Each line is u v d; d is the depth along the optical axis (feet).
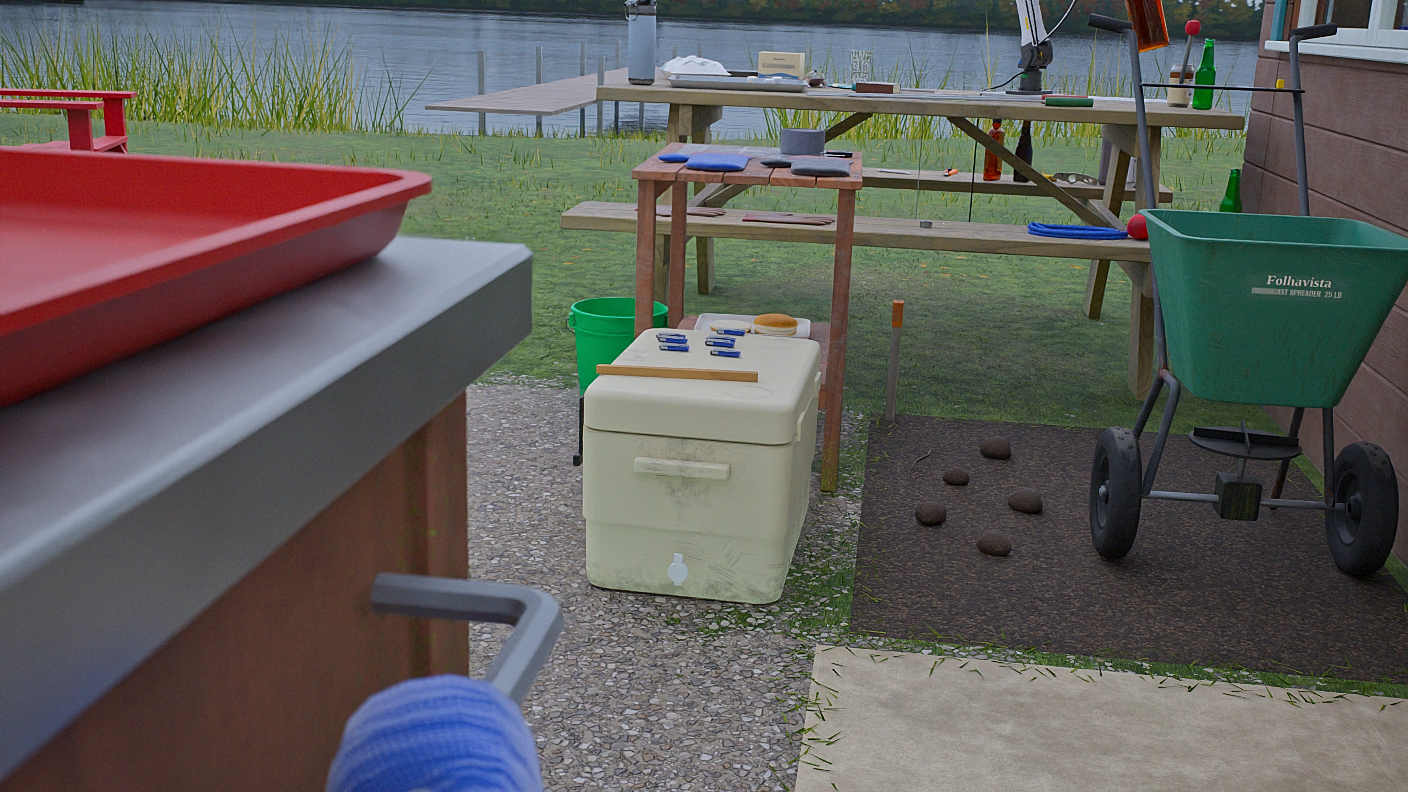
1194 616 7.953
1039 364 13.631
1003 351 14.107
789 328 10.832
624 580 7.941
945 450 10.818
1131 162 16.073
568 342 13.788
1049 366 13.568
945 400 12.226
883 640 7.497
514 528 8.884
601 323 11.384
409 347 1.215
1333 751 6.521
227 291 1.142
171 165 1.579
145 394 0.961
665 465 7.623
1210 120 12.581
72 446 0.847
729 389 7.800
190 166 1.575
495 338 1.481
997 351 14.097
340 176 1.548
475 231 19.867
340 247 1.348
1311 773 6.321
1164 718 6.771
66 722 0.730
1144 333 12.572
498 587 1.274
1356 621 7.969
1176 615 7.957
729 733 6.475
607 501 7.809
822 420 11.487
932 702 6.841
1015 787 6.112
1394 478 8.269
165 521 0.818
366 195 1.356
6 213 1.597
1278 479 9.483
